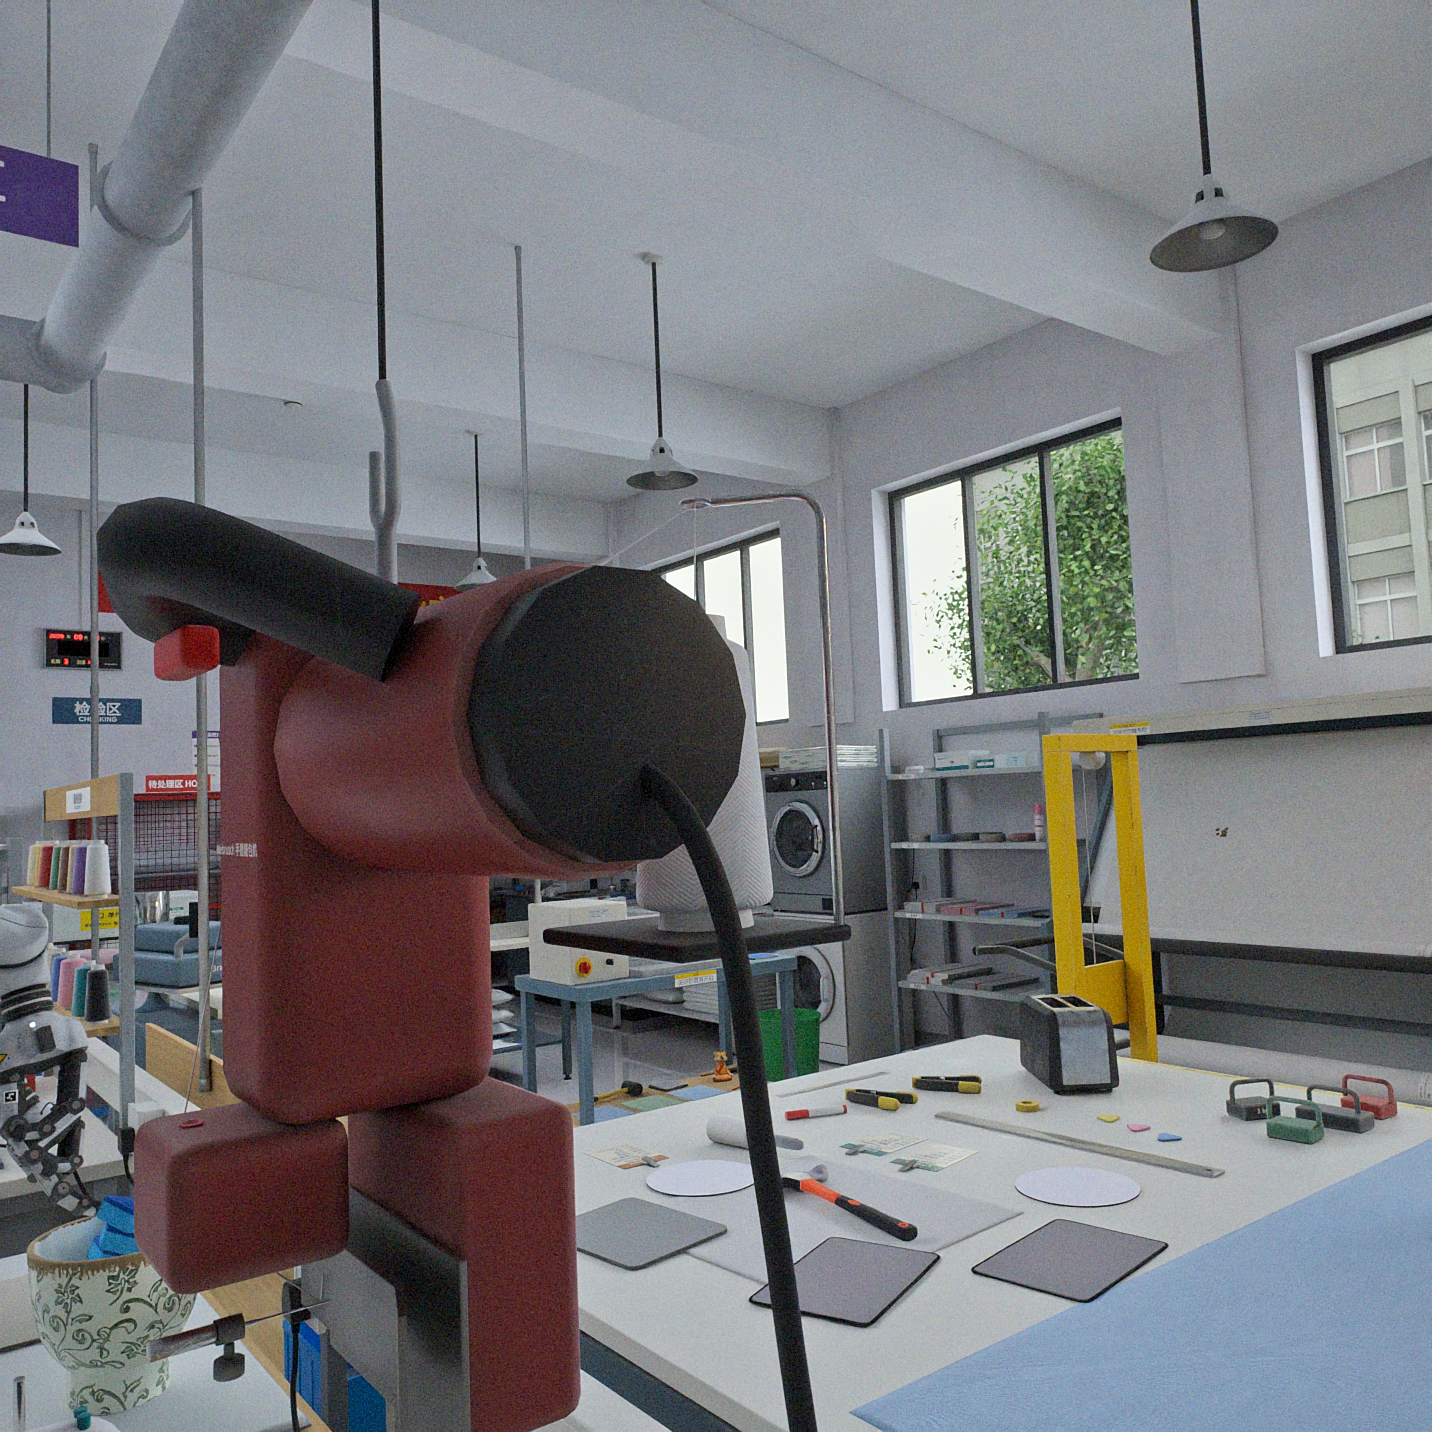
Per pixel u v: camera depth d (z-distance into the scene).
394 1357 0.409
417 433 7.878
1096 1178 2.010
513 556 11.036
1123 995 3.520
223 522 0.321
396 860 0.383
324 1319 0.465
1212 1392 1.292
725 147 3.792
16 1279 1.847
